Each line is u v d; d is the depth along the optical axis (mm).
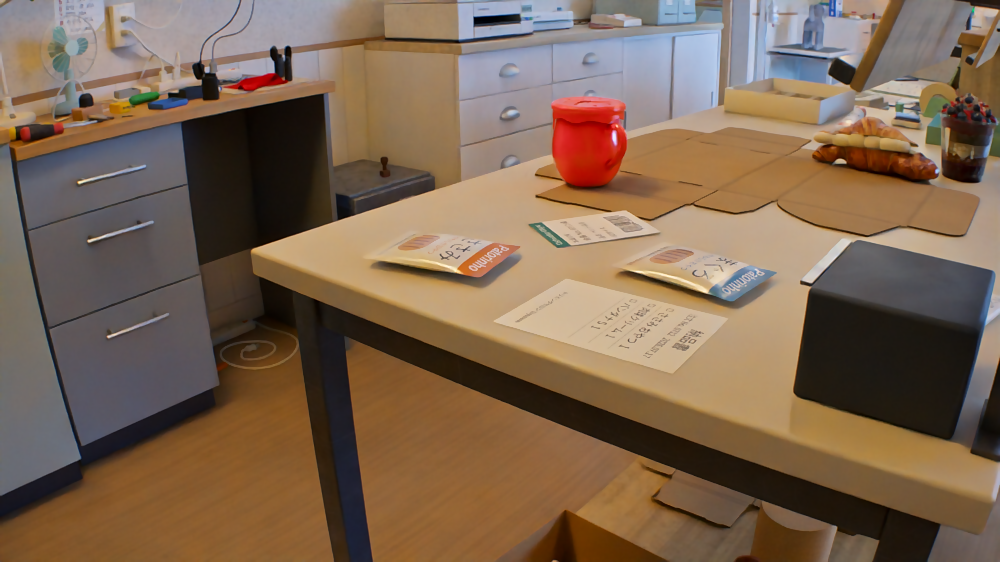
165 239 1708
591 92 2969
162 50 2020
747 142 1193
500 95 2562
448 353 651
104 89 1904
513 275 676
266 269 736
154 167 1644
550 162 1069
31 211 1420
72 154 1471
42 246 1457
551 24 2954
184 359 1816
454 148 2481
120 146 1562
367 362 2219
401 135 2617
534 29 2884
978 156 977
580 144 892
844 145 1028
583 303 617
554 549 1177
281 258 721
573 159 901
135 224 1635
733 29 5302
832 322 445
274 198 2294
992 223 821
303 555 1445
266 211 2343
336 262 709
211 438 1826
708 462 515
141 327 1656
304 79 2000
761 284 652
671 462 536
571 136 895
